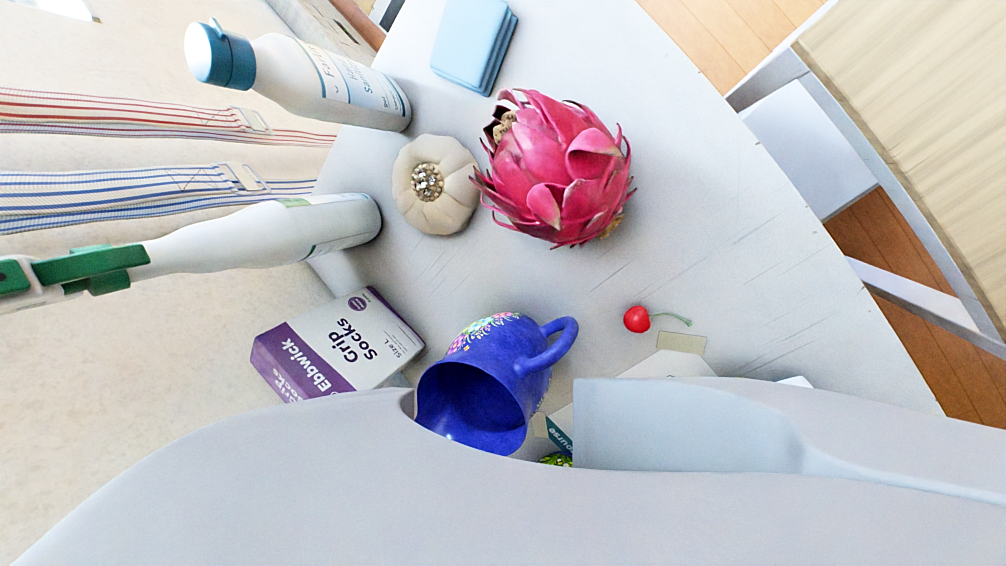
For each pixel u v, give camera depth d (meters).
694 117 0.207
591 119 0.180
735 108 0.400
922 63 0.191
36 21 0.319
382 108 0.246
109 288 0.160
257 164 0.474
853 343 0.214
